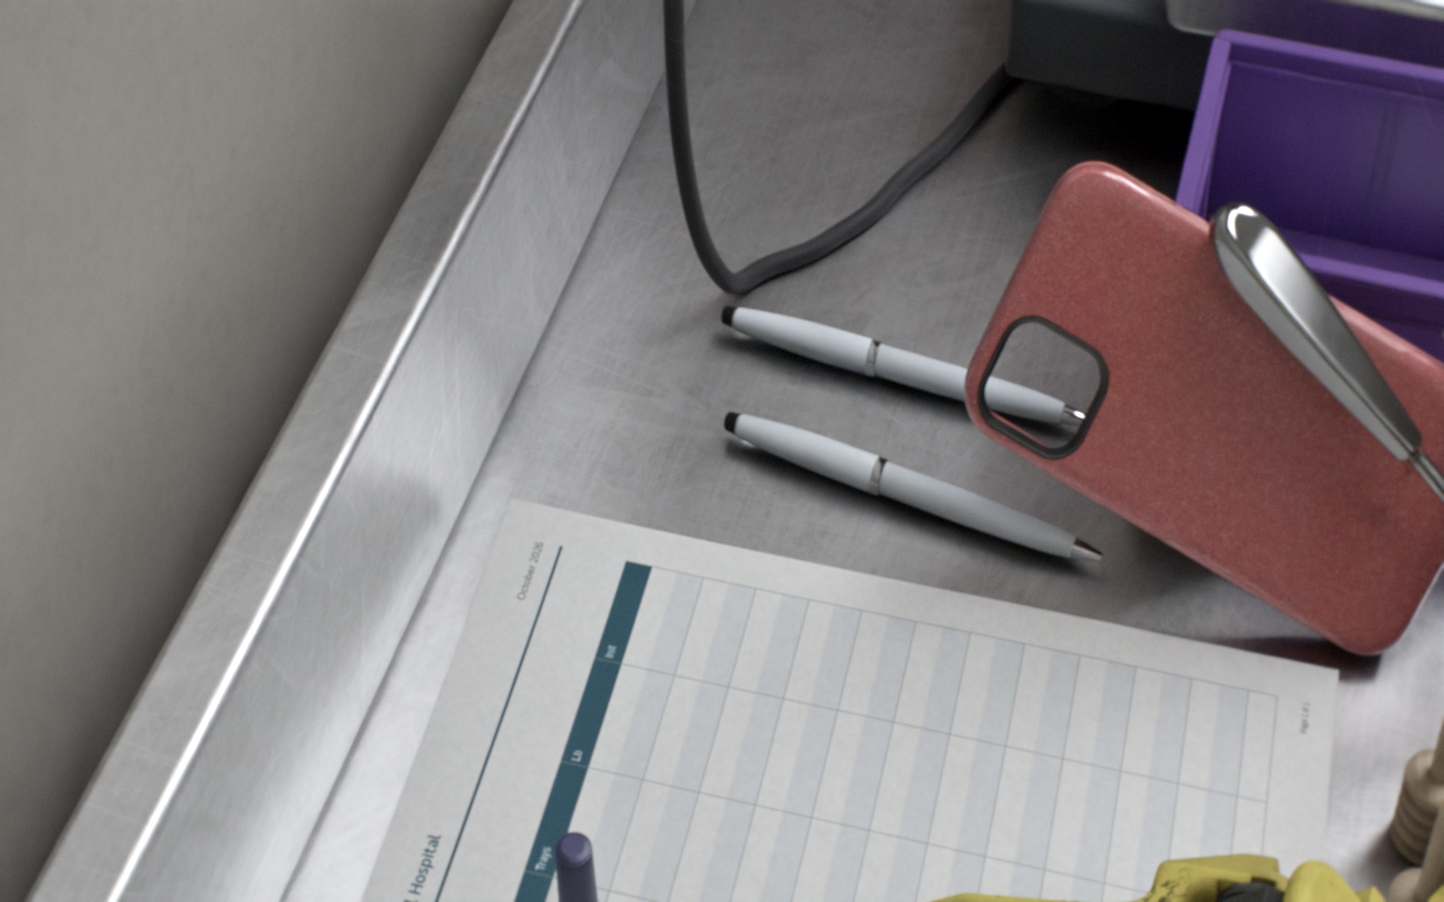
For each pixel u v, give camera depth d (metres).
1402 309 0.766
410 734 0.750
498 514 0.809
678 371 0.851
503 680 0.761
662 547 0.795
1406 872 0.678
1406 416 0.723
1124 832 0.720
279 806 0.695
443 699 0.757
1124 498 0.748
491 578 0.787
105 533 0.677
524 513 0.804
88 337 0.647
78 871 0.608
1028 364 0.849
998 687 0.755
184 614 0.663
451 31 0.870
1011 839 0.719
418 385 0.746
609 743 0.745
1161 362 0.737
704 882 0.711
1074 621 0.772
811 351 0.846
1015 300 0.736
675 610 0.778
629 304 0.874
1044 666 0.760
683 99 0.805
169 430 0.704
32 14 0.592
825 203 0.907
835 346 0.842
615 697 0.756
